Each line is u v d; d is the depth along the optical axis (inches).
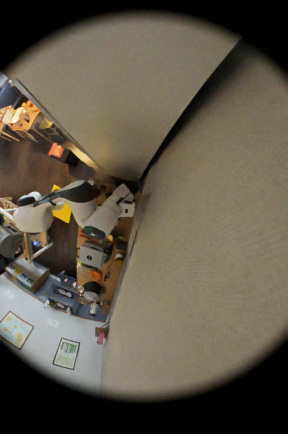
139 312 6.84
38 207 7.47
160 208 11.91
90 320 39.26
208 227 4.09
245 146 2.40
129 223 35.55
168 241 7.57
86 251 28.98
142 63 2.44
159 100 6.01
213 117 4.51
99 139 16.71
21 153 41.41
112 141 16.95
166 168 14.03
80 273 33.33
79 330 26.66
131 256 20.27
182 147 9.71
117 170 43.15
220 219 3.50
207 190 4.81
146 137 13.40
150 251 10.67
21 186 46.88
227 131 3.38
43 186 53.87
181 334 2.05
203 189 5.18
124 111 8.40
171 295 4.44
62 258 63.53
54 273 62.55
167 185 11.71
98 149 22.36
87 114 8.99
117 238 35.38
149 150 17.58
